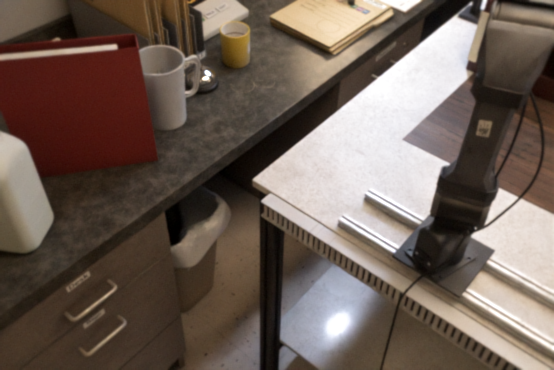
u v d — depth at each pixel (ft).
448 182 3.033
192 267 5.970
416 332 5.525
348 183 3.971
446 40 5.191
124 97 4.111
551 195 3.945
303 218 3.758
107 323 4.539
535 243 3.668
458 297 3.289
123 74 3.989
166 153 4.629
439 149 4.224
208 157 4.612
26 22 5.301
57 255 3.933
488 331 3.251
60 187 4.348
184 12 5.122
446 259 3.328
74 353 4.405
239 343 6.240
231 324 6.389
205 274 6.313
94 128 4.223
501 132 2.754
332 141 4.258
